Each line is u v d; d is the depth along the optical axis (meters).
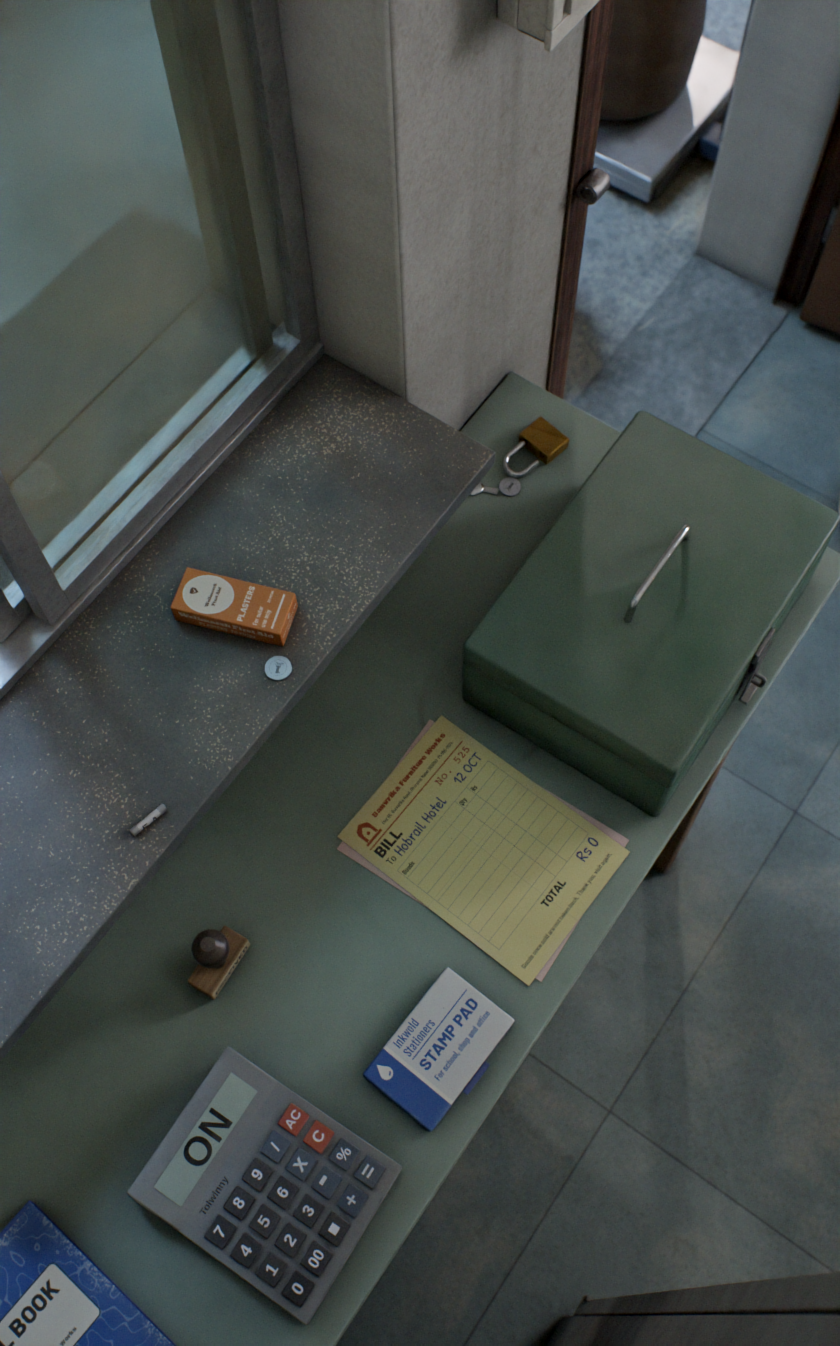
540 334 1.390
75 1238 1.005
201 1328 0.977
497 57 0.982
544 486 1.302
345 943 1.103
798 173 2.295
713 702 1.079
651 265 2.581
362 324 1.128
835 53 2.077
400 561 1.103
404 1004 1.080
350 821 1.149
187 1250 1.000
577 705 1.079
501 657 1.099
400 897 1.120
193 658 1.065
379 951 1.100
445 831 1.144
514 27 0.980
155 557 1.107
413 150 0.950
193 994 1.086
